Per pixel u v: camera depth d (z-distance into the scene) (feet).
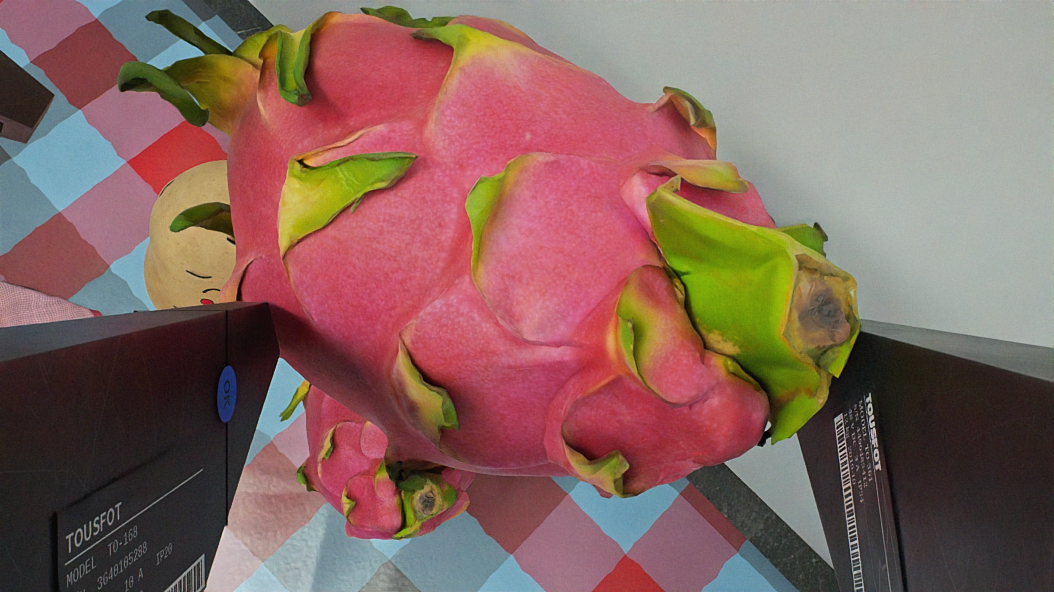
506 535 1.352
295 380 1.376
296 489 1.328
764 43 0.686
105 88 1.474
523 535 1.356
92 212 1.408
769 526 1.418
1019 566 0.225
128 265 1.391
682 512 1.402
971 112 0.586
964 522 0.255
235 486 0.387
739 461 1.381
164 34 1.520
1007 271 0.664
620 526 1.381
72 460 0.246
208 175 1.125
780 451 1.232
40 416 0.229
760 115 0.751
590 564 1.357
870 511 0.324
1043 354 0.272
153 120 1.470
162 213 1.124
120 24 1.513
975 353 0.272
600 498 1.390
